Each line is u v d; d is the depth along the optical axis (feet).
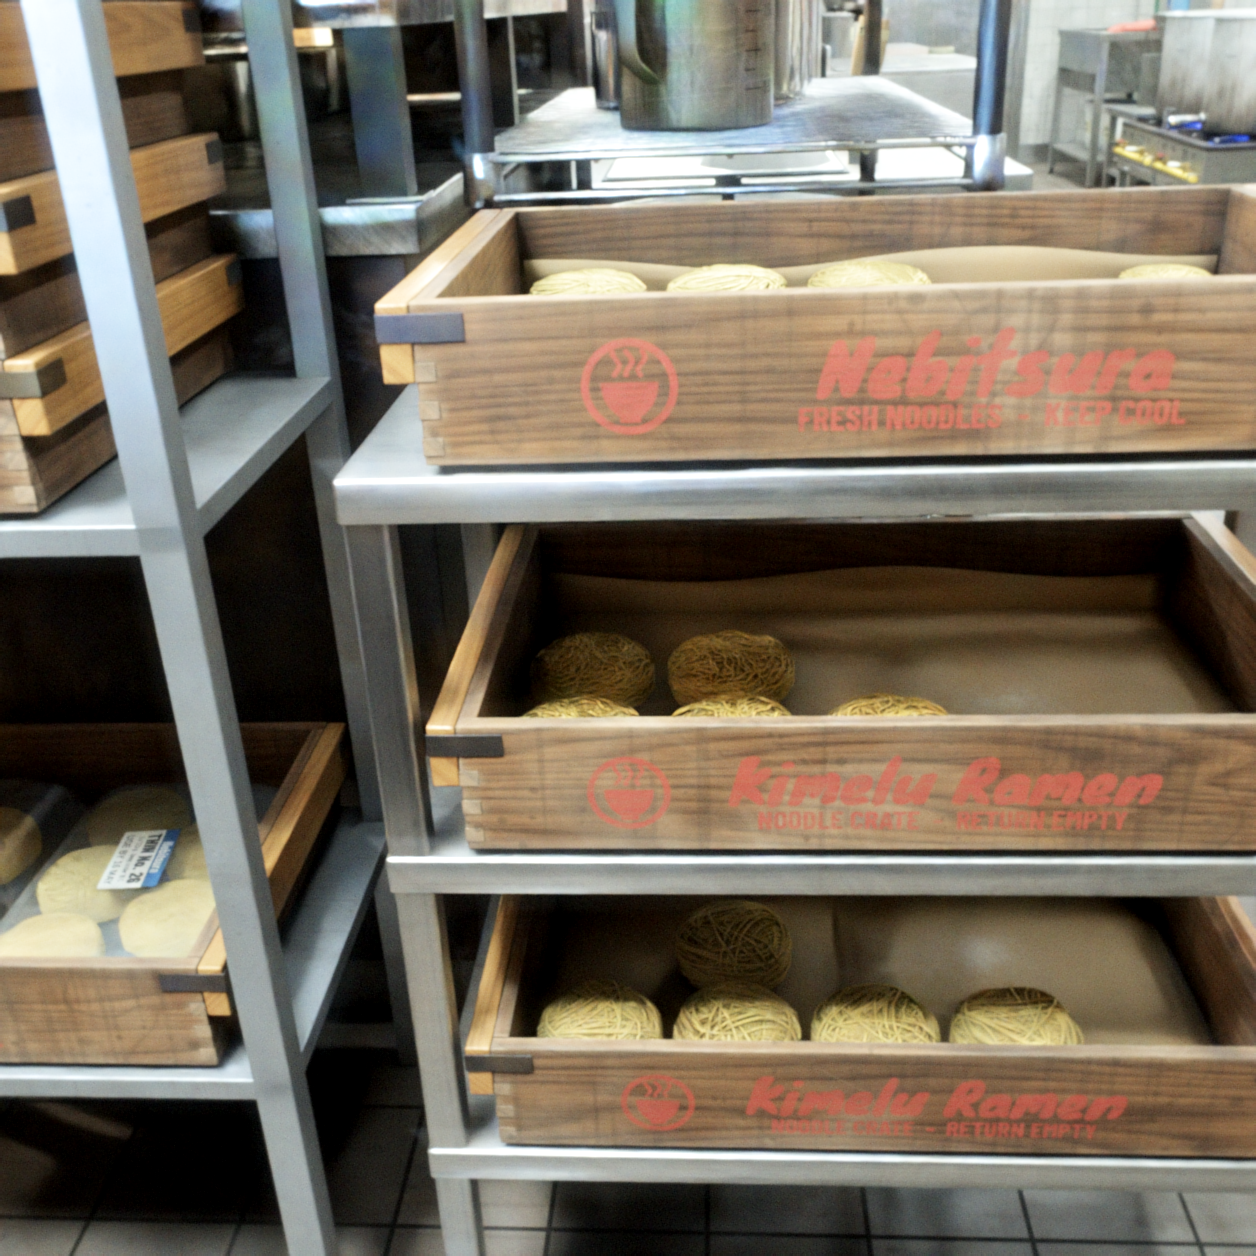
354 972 4.984
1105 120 23.777
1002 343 2.372
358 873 4.068
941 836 2.832
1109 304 2.332
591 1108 3.232
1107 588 3.776
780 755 2.769
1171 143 18.765
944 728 2.718
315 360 3.668
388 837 2.920
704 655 3.309
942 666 3.532
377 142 3.665
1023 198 3.358
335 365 3.732
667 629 3.805
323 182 4.247
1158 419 2.414
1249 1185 3.199
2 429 2.609
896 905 4.035
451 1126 3.284
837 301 2.359
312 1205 3.473
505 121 5.719
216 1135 4.514
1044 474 2.465
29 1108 4.661
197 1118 4.587
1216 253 3.387
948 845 2.841
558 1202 4.204
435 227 3.902
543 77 8.156
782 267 3.468
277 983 3.197
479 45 3.414
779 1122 3.214
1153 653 3.544
